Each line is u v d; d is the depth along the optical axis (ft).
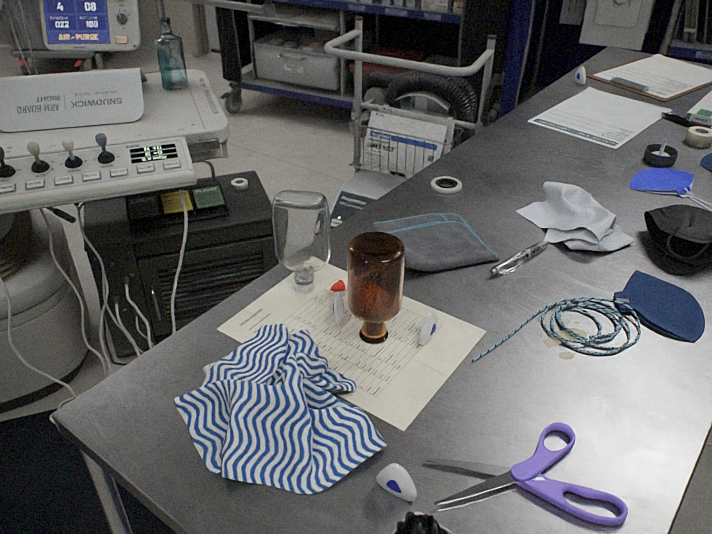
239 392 2.227
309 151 10.867
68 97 5.297
